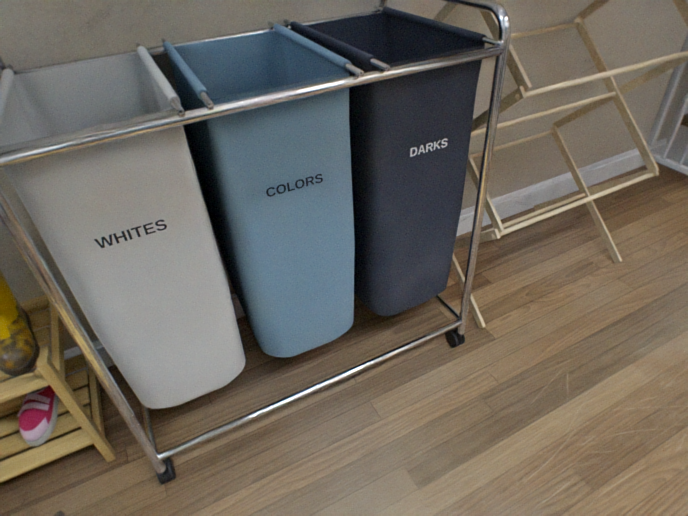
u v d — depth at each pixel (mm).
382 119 737
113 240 635
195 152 884
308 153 708
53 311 969
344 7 992
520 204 1642
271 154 681
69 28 789
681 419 1003
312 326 926
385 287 970
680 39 1587
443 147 827
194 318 772
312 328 930
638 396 1054
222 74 899
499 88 773
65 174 561
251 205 712
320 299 893
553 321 1249
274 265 795
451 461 957
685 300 1286
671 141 1753
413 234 912
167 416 1071
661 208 1648
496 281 1386
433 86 746
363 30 982
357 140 801
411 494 908
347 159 750
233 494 922
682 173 1836
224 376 885
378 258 919
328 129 701
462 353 1179
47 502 923
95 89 809
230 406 1086
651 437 975
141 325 730
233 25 909
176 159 616
